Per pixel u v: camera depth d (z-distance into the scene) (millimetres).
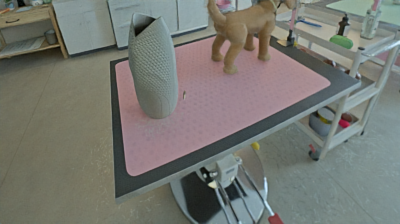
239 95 599
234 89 626
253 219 721
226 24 660
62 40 2103
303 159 925
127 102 622
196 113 553
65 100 1523
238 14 688
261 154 977
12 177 980
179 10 2269
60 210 829
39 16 1936
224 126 501
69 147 1128
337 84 587
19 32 2273
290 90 588
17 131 1265
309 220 711
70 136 1201
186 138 481
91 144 1137
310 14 1075
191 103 592
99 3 2041
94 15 2063
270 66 714
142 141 485
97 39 2155
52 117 1363
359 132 904
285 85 612
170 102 522
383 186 774
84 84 1700
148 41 453
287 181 846
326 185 810
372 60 1421
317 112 925
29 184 942
